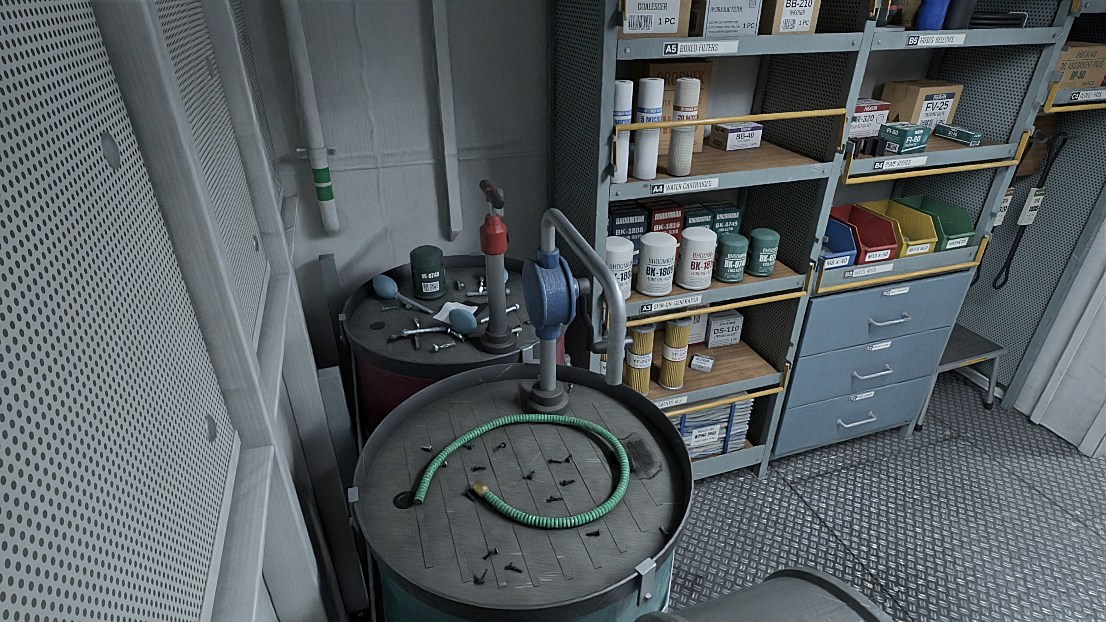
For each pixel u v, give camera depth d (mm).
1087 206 2297
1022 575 1968
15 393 327
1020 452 2477
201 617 539
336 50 1555
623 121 1491
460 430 1209
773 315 2111
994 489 2298
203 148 837
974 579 1954
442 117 1671
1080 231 2333
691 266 1787
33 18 415
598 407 1274
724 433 2230
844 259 1943
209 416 658
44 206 389
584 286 1145
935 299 2138
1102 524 2153
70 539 357
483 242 1328
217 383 718
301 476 1390
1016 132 1927
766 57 1918
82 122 465
